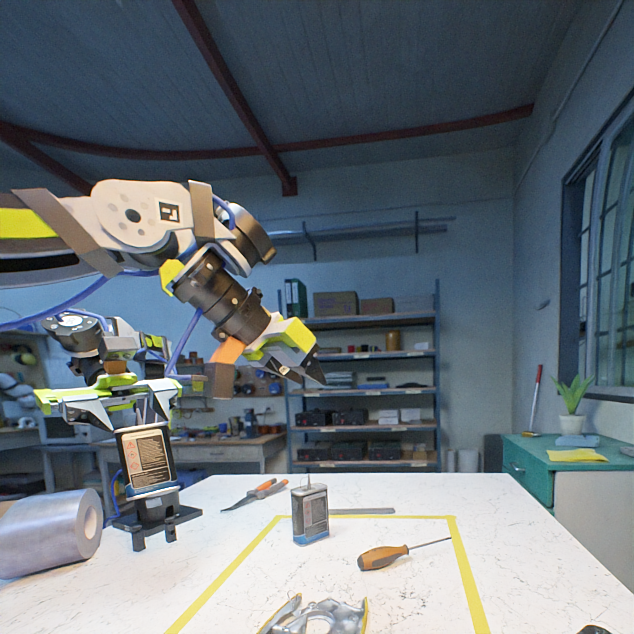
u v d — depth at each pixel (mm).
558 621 459
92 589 581
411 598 520
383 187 2974
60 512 630
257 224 384
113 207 337
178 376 394
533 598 508
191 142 2695
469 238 2941
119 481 3379
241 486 1120
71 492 668
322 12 1935
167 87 2329
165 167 2981
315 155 2830
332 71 2149
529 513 821
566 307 2012
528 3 2015
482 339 3020
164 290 366
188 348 3343
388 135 2582
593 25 1898
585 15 2000
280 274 3161
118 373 582
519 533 719
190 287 368
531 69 2268
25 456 3673
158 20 2066
